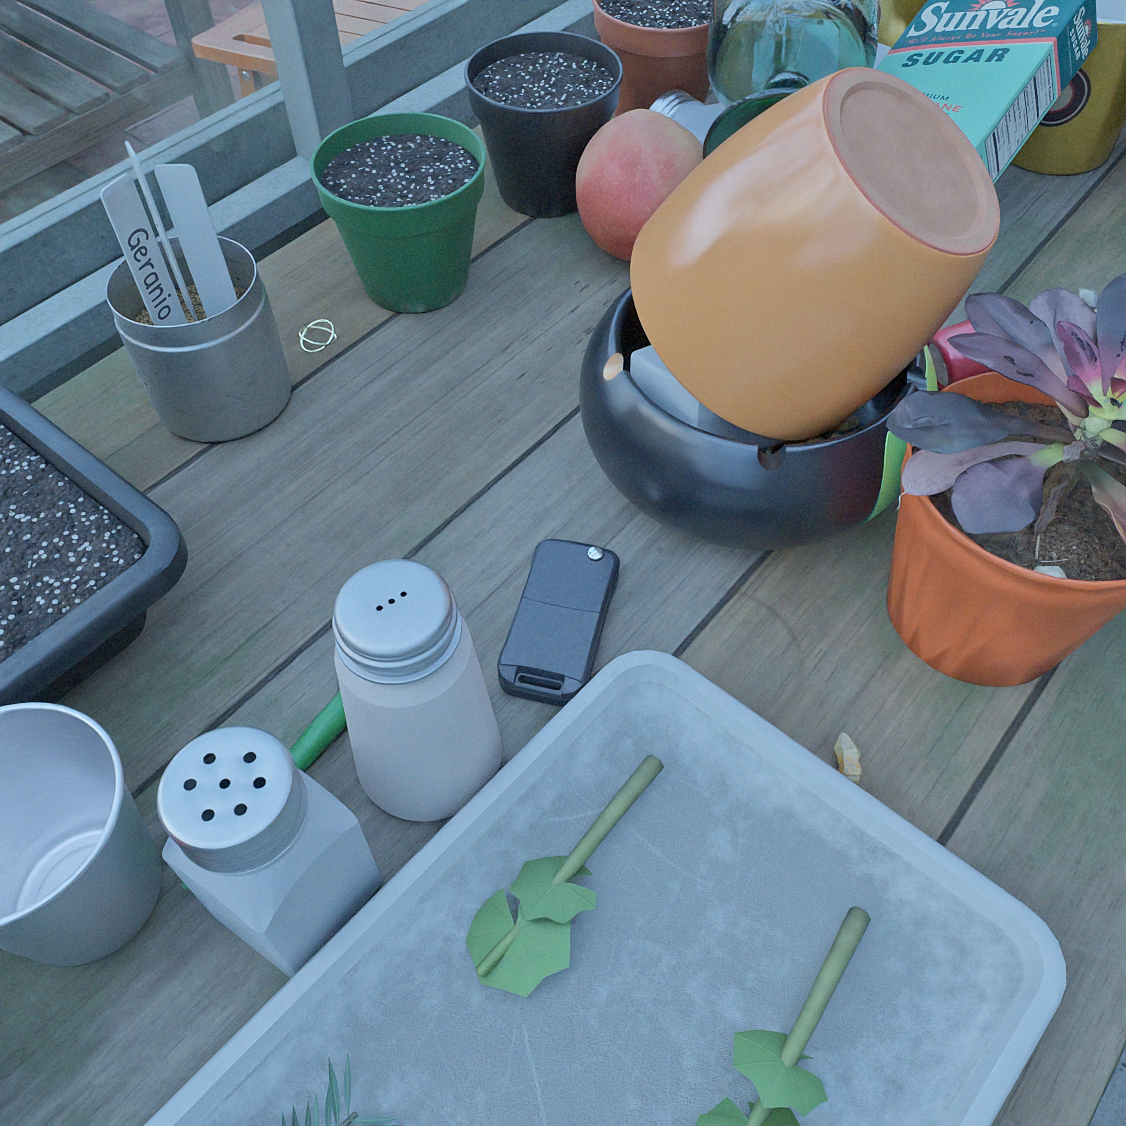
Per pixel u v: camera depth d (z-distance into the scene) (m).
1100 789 0.394
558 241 0.606
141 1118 0.329
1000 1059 0.314
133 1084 0.335
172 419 0.498
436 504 0.484
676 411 0.426
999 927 0.344
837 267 0.350
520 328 0.559
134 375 0.539
